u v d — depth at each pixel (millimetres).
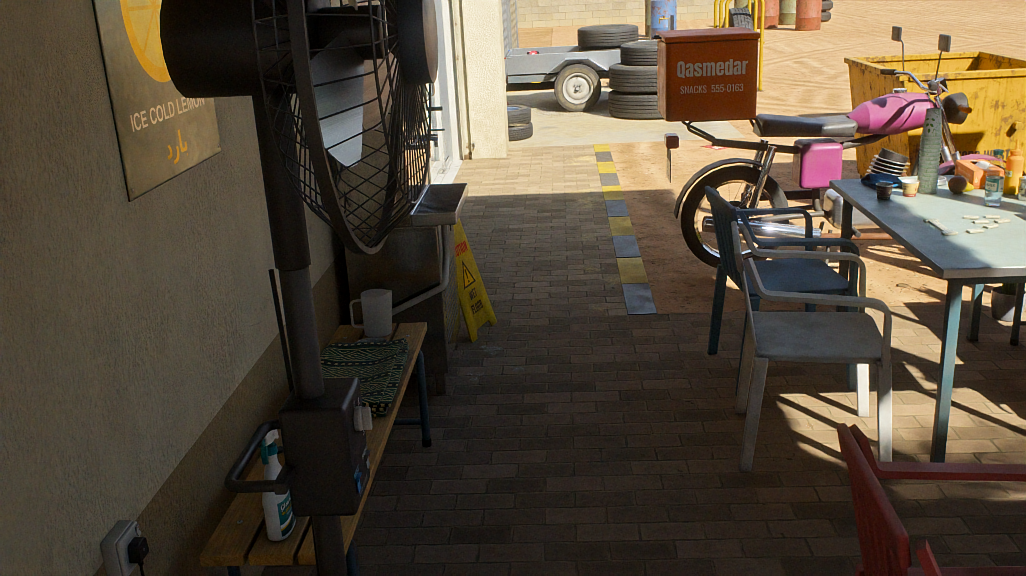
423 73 1232
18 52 1680
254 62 1214
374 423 2798
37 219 1722
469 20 8645
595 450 3498
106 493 1941
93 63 1949
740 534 2941
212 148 2581
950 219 3451
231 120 2749
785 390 3897
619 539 2949
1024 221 3377
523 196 7461
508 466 3418
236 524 2313
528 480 3317
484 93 8850
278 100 1277
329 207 1102
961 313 4612
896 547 1571
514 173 8320
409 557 2915
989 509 3001
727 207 3692
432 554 2924
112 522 1962
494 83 8816
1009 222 3375
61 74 1822
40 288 1724
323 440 1394
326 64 1156
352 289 3883
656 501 3146
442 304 3890
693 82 4781
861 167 7076
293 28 980
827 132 4937
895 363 4095
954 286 2991
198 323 2453
